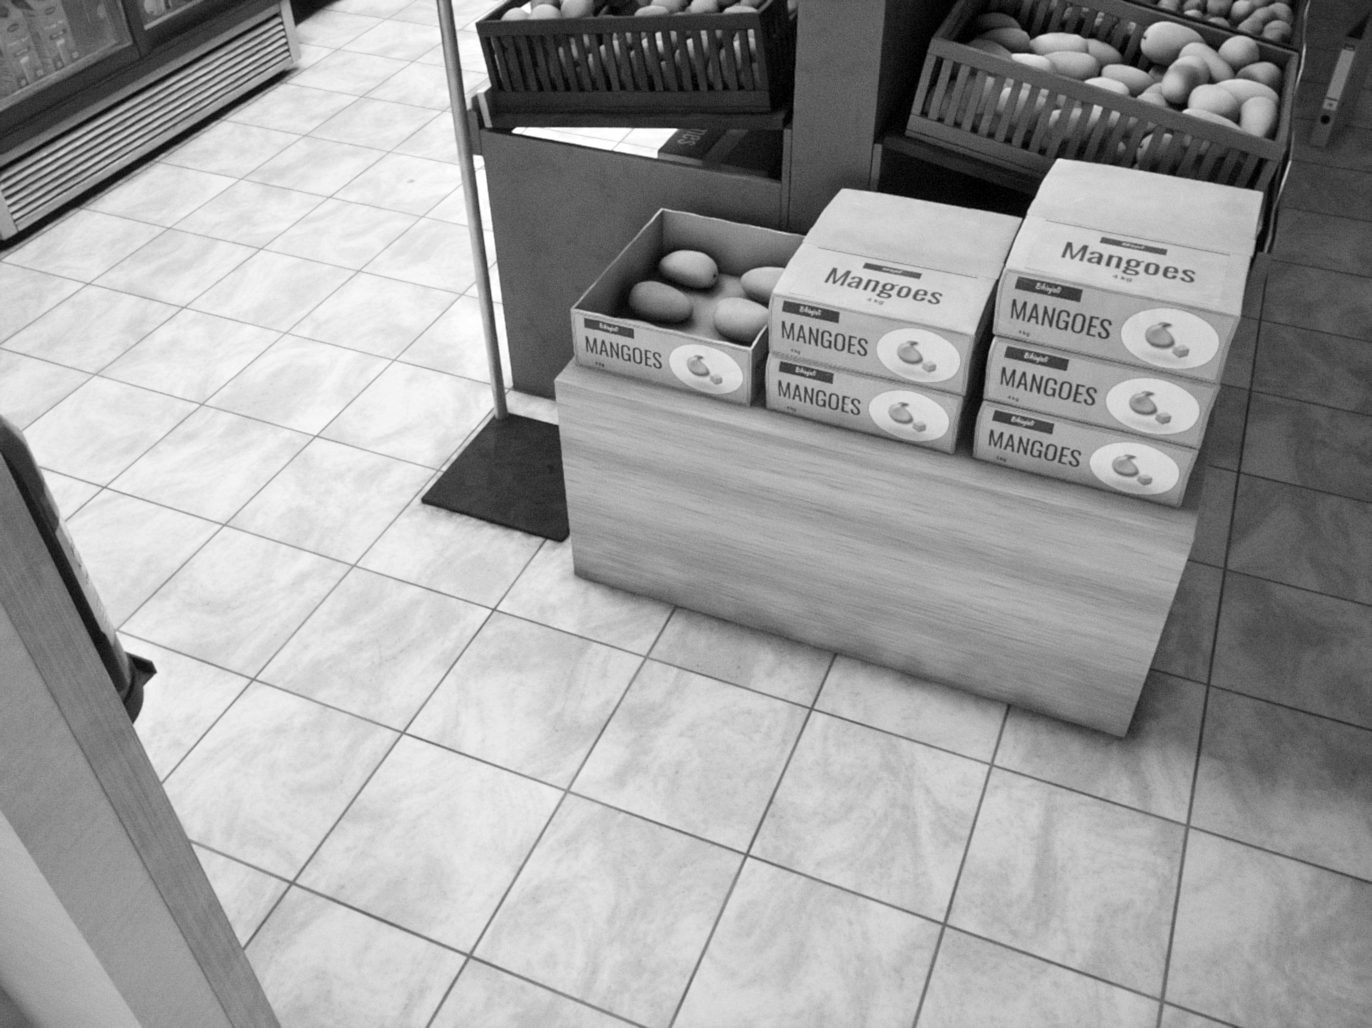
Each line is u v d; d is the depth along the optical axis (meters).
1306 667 2.148
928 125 2.048
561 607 2.278
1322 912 1.800
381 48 4.288
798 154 2.149
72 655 0.942
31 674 0.911
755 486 2.012
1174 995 1.709
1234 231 1.722
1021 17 2.253
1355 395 2.732
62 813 0.977
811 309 1.818
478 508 2.468
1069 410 1.755
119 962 1.089
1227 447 2.601
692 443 2.007
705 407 1.980
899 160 2.233
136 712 1.295
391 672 2.166
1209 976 1.729
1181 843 1.890
